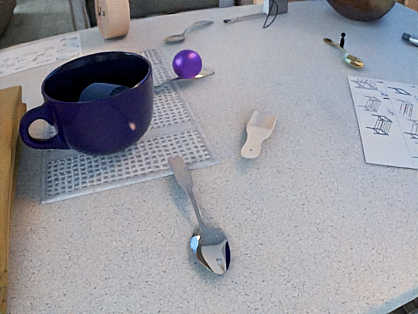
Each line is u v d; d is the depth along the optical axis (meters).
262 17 0.765
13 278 0.283
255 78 0.541
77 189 0.365
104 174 0.381
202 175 0.381
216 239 0.315
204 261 0.293
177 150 0.409
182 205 0.349
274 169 0.385
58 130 0.369
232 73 0.556
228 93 0.509
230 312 0.262
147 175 0.379
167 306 0.267
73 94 0.425
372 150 0.401
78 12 1.930
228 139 0.427
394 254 0.292
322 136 0.427
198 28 0.716
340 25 0.732
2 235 0.271
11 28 3.305
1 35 3.165
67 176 0.380
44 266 0.295
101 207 0.349
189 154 0.403
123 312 0.263
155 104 0.486
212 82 0.535
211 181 0.374
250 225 0.328
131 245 0.313
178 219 0.336
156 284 0.283
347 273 0.282
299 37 0.672
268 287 0.278
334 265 0.289
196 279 0.286
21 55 0.668
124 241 0.317
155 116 0.463
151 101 0.389
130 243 0.315
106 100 0.336
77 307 0.265
